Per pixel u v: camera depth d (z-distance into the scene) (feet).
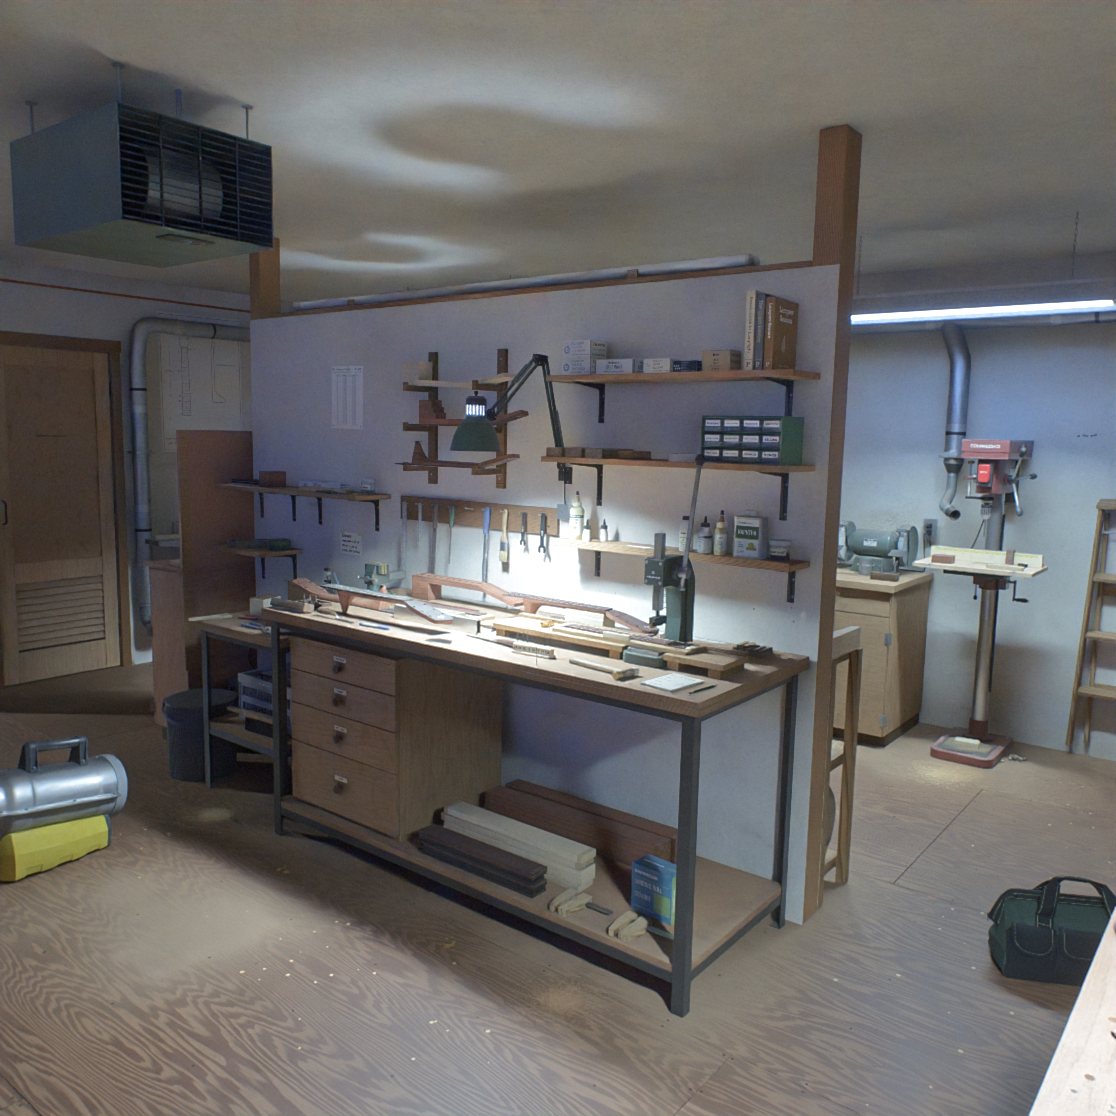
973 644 16.846
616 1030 8.316
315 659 11.534
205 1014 8.423
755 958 9.507
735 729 10.462
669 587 9.581
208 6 6.848
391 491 13.571
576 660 9.207
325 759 11.589
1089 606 15.396
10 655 18.588
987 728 16.067
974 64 7.618
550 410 11.169
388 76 8.138
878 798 13.801
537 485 11.894
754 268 9.817
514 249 15.773
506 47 7.471
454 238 14.968
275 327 14.889
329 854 11.628
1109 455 15.287
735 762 10.499
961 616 16.930
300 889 10.733
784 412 9.767
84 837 11.297
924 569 16.892
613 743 11.519
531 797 11.516
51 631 19.242
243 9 6.885
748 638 10.263
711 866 10.499
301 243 15.633
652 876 9.317
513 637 10.405
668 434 10.653
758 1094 7.544
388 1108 7.305
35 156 8.759
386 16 6.953
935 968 9.394
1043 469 15.900
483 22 7.022
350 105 8.890
